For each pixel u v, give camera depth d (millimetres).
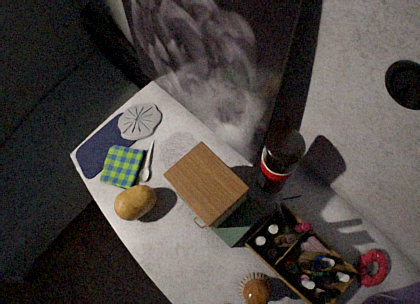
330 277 367
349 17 181
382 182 313
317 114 342
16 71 1199
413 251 335
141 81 1312
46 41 1267
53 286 1327
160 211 502
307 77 300
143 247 470
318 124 358
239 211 411
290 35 227
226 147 550
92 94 1413
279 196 484
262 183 448
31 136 1352
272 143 320
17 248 1013
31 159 1261
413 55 149
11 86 1229
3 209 1124
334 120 318
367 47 190
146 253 463
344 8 177
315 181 487
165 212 499
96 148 592
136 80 1451
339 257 363
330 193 470
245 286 380
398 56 165
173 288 425
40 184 1167
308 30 237
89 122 1308
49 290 1310
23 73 1262
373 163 305
